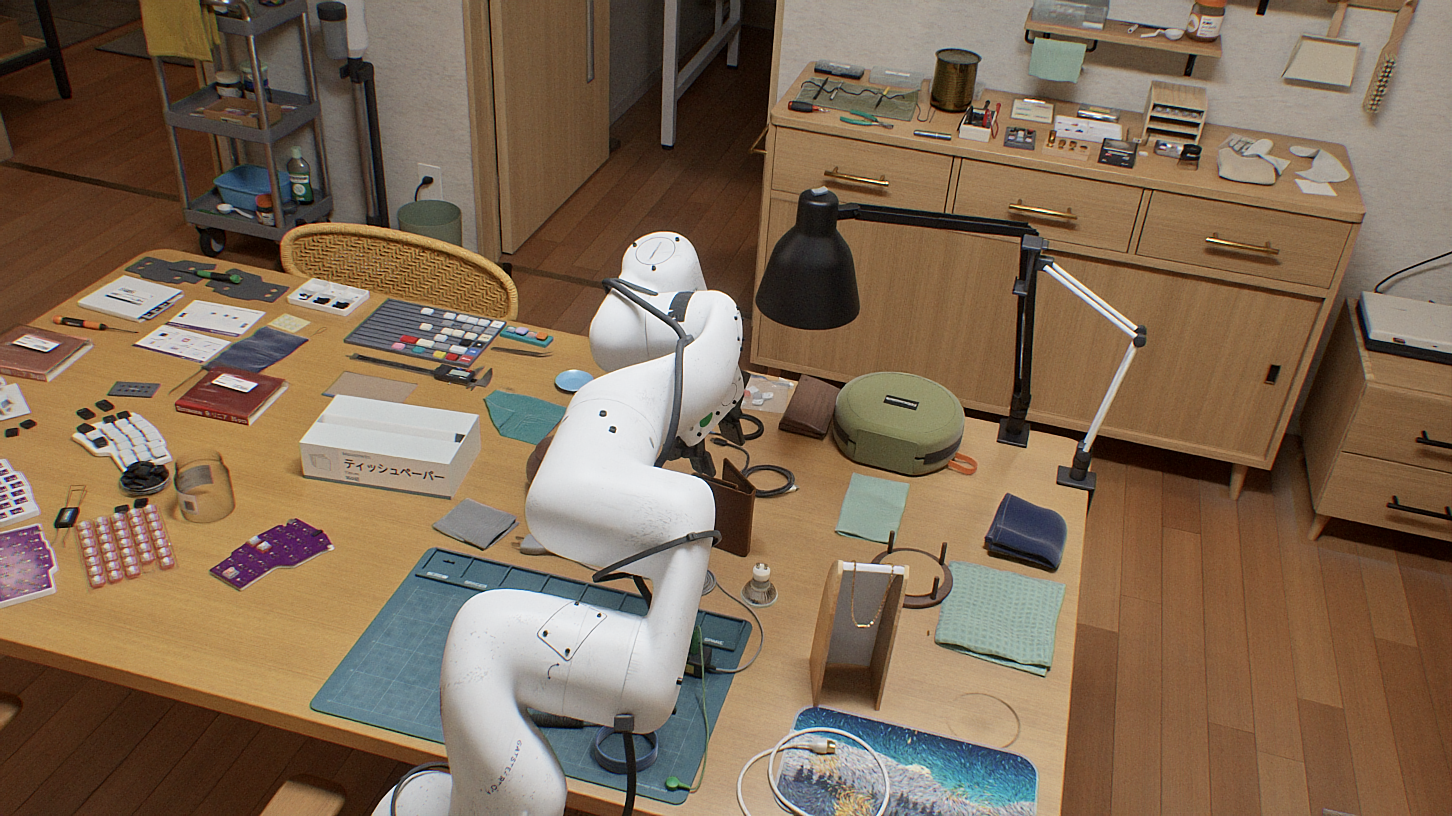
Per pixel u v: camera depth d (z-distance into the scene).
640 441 1.010
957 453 1.931
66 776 2.215
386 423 1.788
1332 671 2.668
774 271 1.655
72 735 2.287
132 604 1.561
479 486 1.803
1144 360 2.995
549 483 0.948
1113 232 2.824
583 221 4.166
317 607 1.579
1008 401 3.127
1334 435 2.922
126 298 2.133
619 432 0.998
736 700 1.502
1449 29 2.815
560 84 4.011
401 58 3.531
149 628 1.530
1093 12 2.927
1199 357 2.954
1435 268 3.092
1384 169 3.002
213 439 1.848
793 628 1.610
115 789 2.199
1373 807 2.375
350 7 3.354
